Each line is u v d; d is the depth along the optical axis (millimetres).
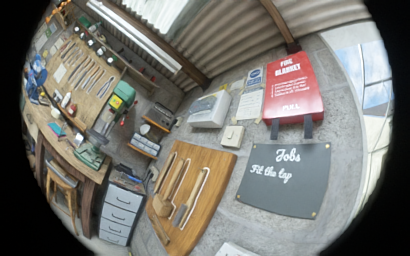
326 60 260
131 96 652
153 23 698
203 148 499
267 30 504
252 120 430
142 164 928
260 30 522
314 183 139
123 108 667
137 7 574
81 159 321
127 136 898
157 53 752
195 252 159
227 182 329
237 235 168
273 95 354
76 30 418
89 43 555
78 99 577
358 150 74
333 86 210
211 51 795
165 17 634
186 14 574
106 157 649
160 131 1115
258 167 290
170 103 1241
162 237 241
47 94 294
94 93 697
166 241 215
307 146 212
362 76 285
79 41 540
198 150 515
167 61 796
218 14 529
